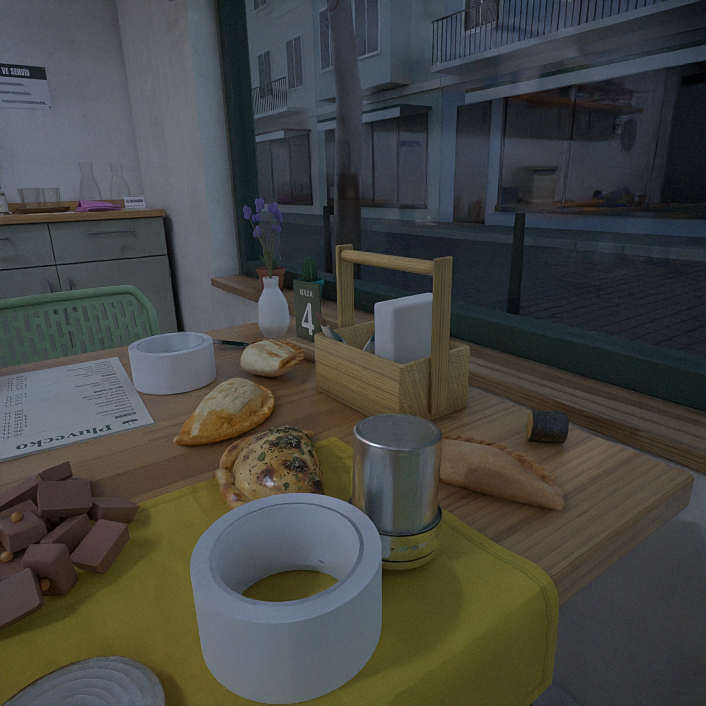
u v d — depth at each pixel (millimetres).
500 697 292
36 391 620
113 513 359
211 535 282
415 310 506
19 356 1119
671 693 772
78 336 1188
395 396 493
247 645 231
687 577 717
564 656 929
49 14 2216
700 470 656
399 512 308
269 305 806
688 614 726
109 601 303
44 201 2369
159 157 2270
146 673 247
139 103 2352
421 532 311
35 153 2306
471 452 409
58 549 302
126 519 369
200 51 1775
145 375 602
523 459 427
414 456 300
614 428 741
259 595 305
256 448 406
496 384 907
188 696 245
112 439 502
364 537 278
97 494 412
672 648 756
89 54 2333
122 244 2204
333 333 560
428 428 328
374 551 267
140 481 429
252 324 911
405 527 311
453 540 348
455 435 494
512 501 390
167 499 402
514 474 388
